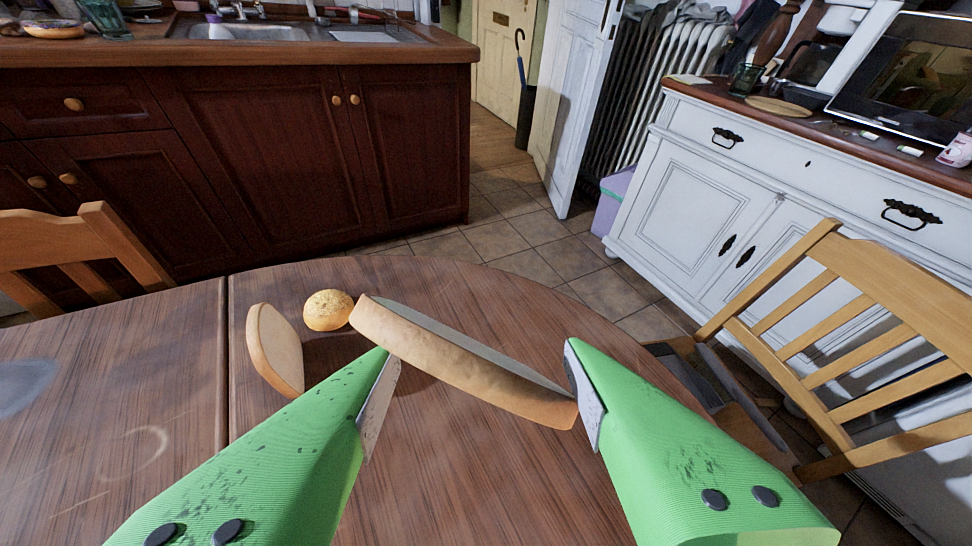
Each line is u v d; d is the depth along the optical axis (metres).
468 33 3.409
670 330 1.531
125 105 0.937
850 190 0.930
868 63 0.937
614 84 2.089
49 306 0.495
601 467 0.384
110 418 0.370
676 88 1.226
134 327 0.454
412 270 0.591
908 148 0.844
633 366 0.490
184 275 1.321
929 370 0.532
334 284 0.548
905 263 0.559
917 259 0.855
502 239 1.908
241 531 0.058
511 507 0.347
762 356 0.779
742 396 0.732
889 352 0.965
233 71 1.003
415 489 0.350
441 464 0.370
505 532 0.331
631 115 2.053
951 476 0.864
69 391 0.386
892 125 0.934
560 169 2.045
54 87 0.856
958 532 0.886
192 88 0.981
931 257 0.828
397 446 0.378
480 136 3.003
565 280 1.708
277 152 1.205
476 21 3.192
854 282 0.621
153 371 0.413
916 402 0.951
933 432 0.513
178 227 1.201
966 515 0.862
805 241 0.679
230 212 1.255
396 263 0.600
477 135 3.014
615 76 1.887
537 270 1.742
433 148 1.513
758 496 0.065
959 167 0.804
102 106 0.916
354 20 1.420
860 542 0.993
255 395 0.404
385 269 0.586
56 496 0.316
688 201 1.367
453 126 1.497
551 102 2.210
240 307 0.495
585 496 0.361
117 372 0.407
